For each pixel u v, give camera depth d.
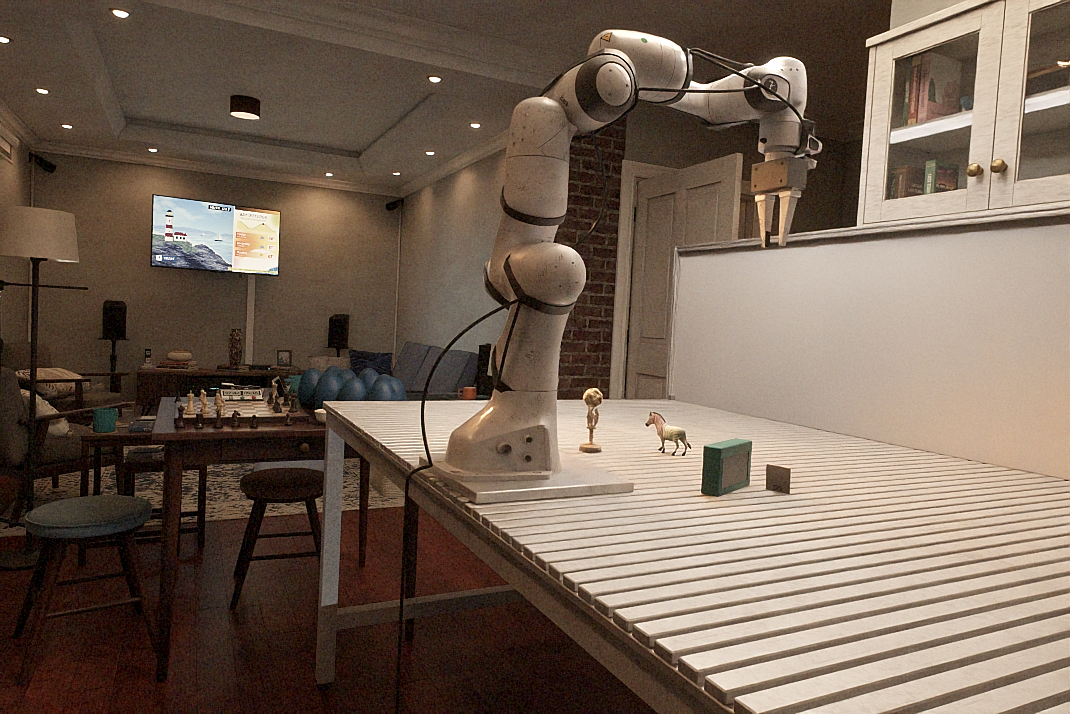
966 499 1.254
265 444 2.217
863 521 1.069
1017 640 0.672
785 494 1.223
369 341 7.565
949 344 1.721
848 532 1.005
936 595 0.777
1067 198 1.603
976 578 0.840
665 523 1.000
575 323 4.219
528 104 1.170
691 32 3.593
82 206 6.356
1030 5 1.687
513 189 1.174
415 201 7.175
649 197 4.219
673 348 2.667
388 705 2.047
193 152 6.276
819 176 5.025
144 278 6.602
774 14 3.344
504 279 1.189
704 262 2.533
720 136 4.613
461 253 5.914
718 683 0.559
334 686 2.135
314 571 3.050
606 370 4.332
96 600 2.657
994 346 1.626
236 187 6.902
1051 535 1.051
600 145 4.224
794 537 0.966
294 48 3.610
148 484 4.314
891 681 0.584
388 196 7.563
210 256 6.648
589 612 0.729
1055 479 1.487
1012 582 0.835
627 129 4.295
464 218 5.873
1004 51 1.737
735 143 4.672
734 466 1.221
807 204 4.990
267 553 3.241
